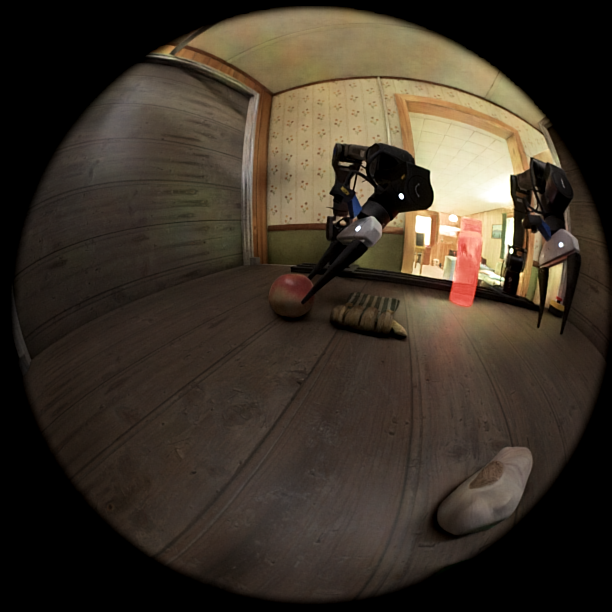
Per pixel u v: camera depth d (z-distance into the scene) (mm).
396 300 379
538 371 123
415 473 82
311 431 128
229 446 108
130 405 113
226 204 699
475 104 355
